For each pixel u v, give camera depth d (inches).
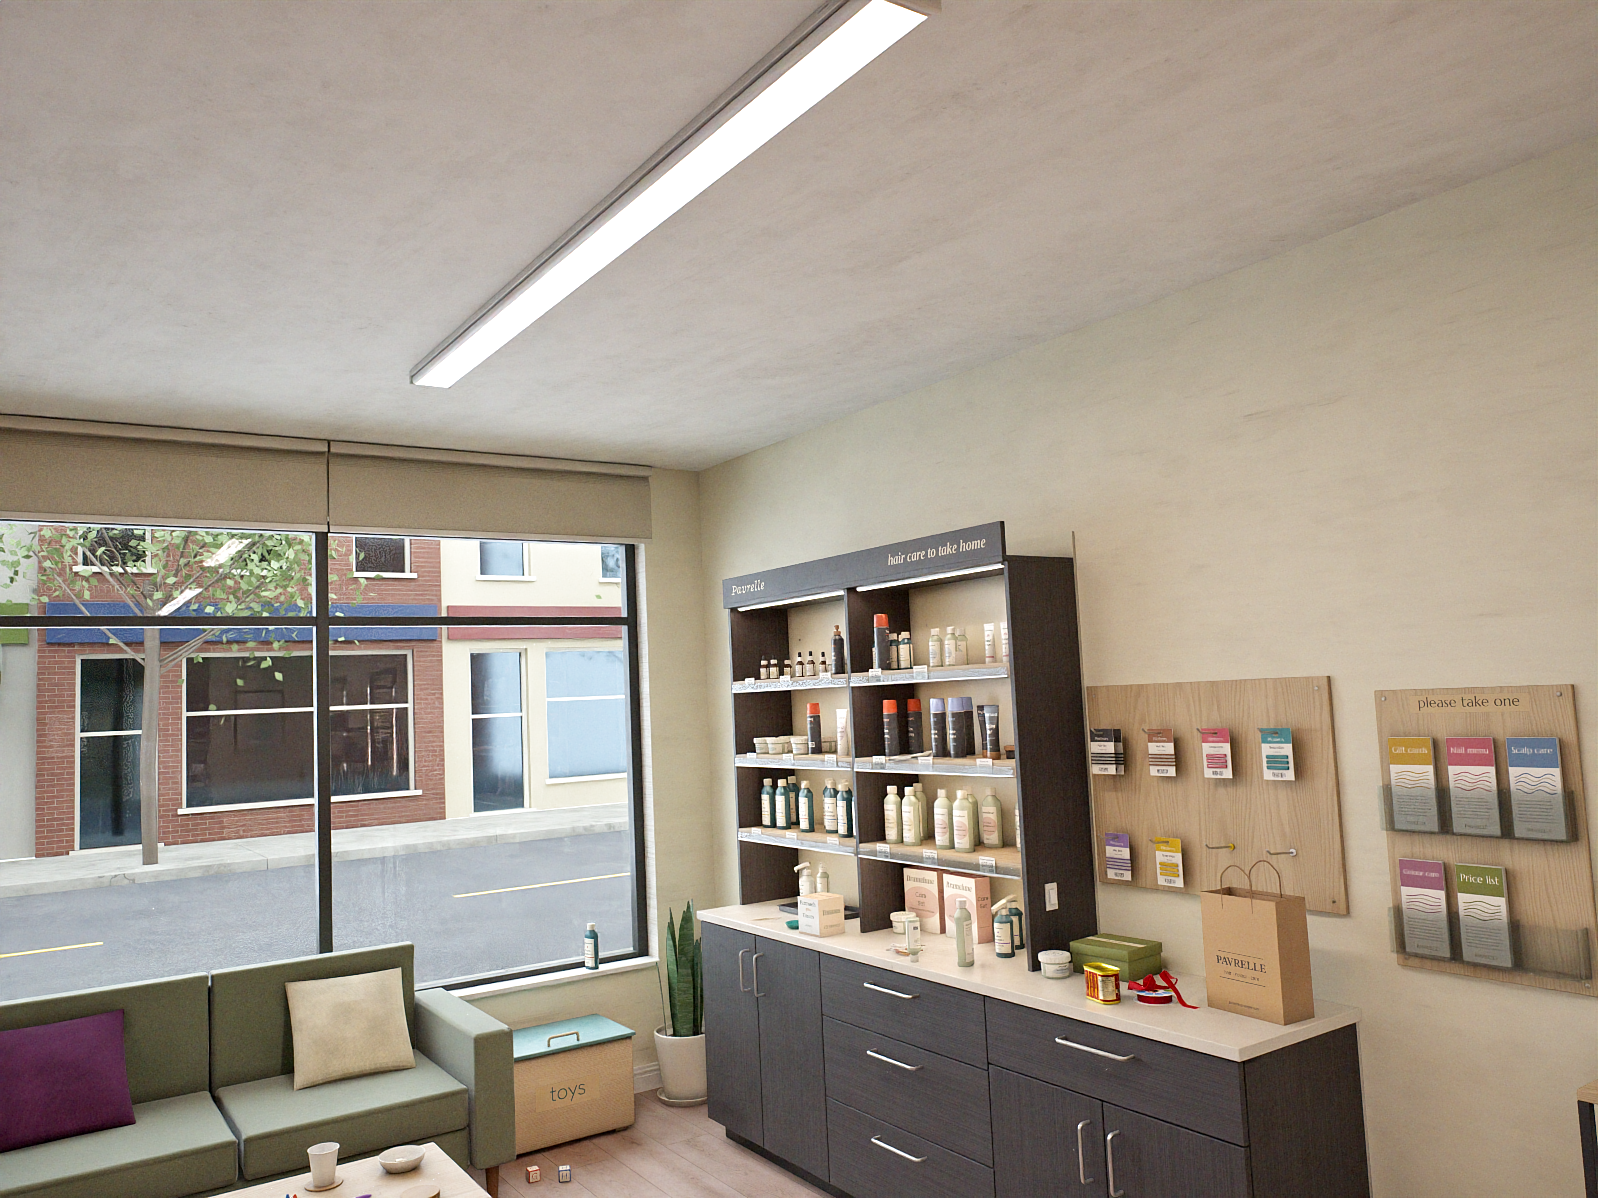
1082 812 138.14
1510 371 100.95
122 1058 147.73
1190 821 126.92
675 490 215.61
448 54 76.56
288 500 177.12
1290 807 117.09
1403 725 107.81
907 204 103.42
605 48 76.71
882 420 173.22
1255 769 120.41
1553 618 97.94
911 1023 137.55
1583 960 95.27
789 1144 158.38
